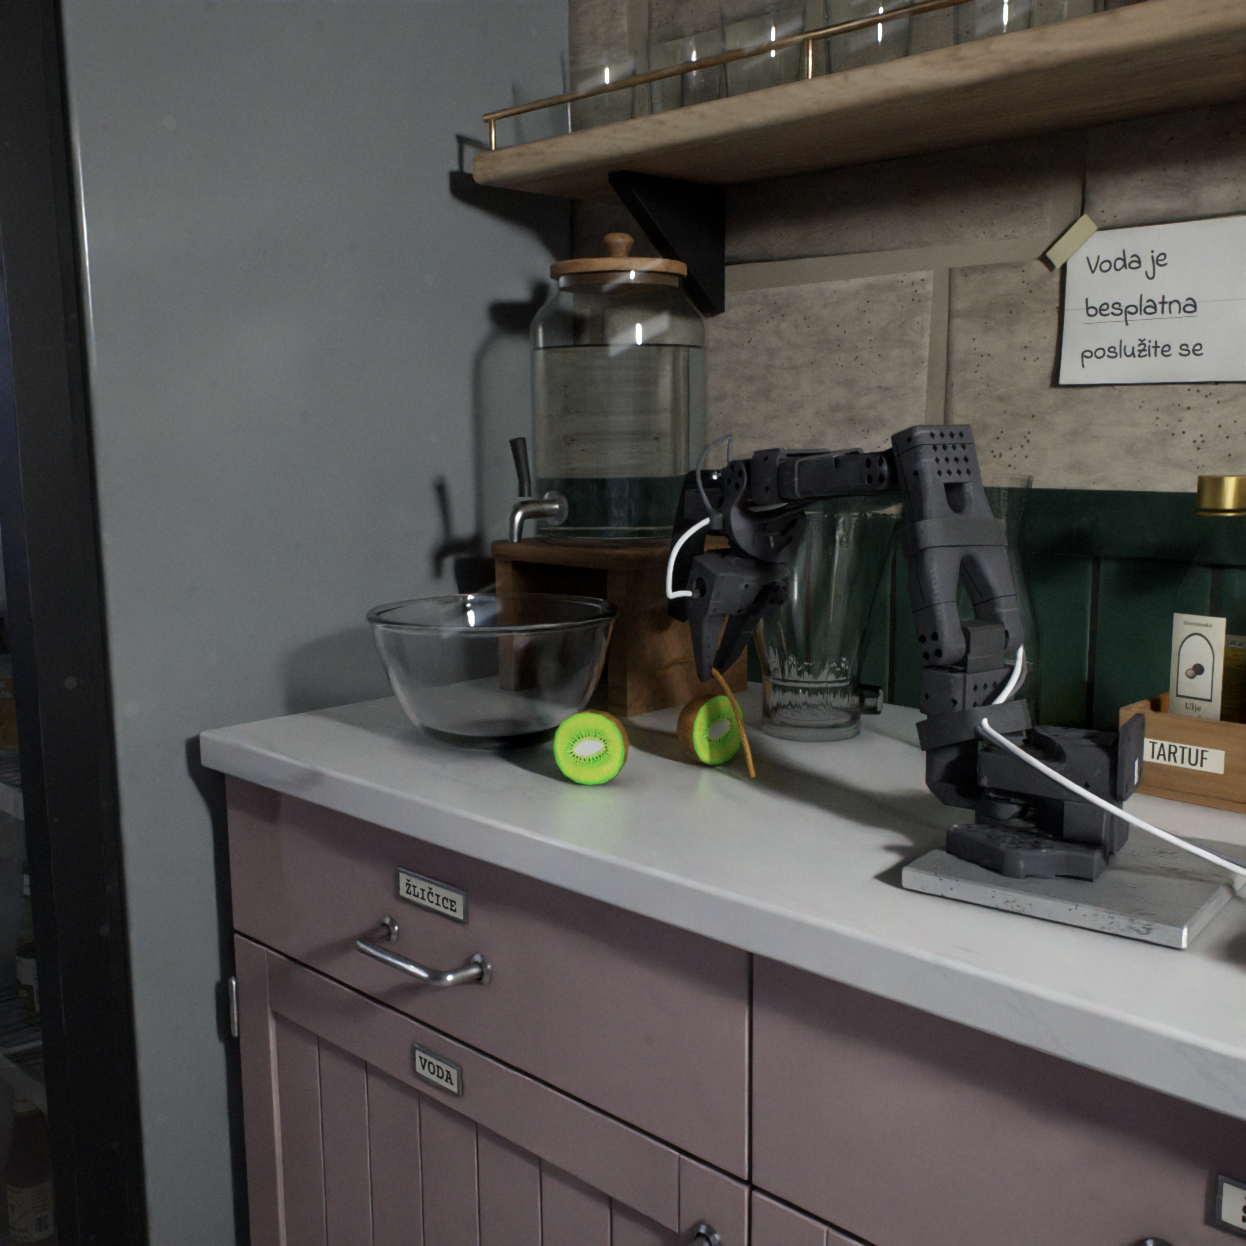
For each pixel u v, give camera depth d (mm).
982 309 1165
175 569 1189
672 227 1291
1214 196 1020
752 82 1304
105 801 1177
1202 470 1052
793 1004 765
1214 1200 606
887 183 1214
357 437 1310
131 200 1127
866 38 1212
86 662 1140
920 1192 718
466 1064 993
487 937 957
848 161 1209
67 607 1123
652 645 1230
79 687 1138
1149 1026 596
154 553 1173
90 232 1106
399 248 1322
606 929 868
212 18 1162
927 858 776
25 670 1125
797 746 1103
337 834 1079
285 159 1224
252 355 1221
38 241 1077
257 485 1238
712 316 1374
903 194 1204
